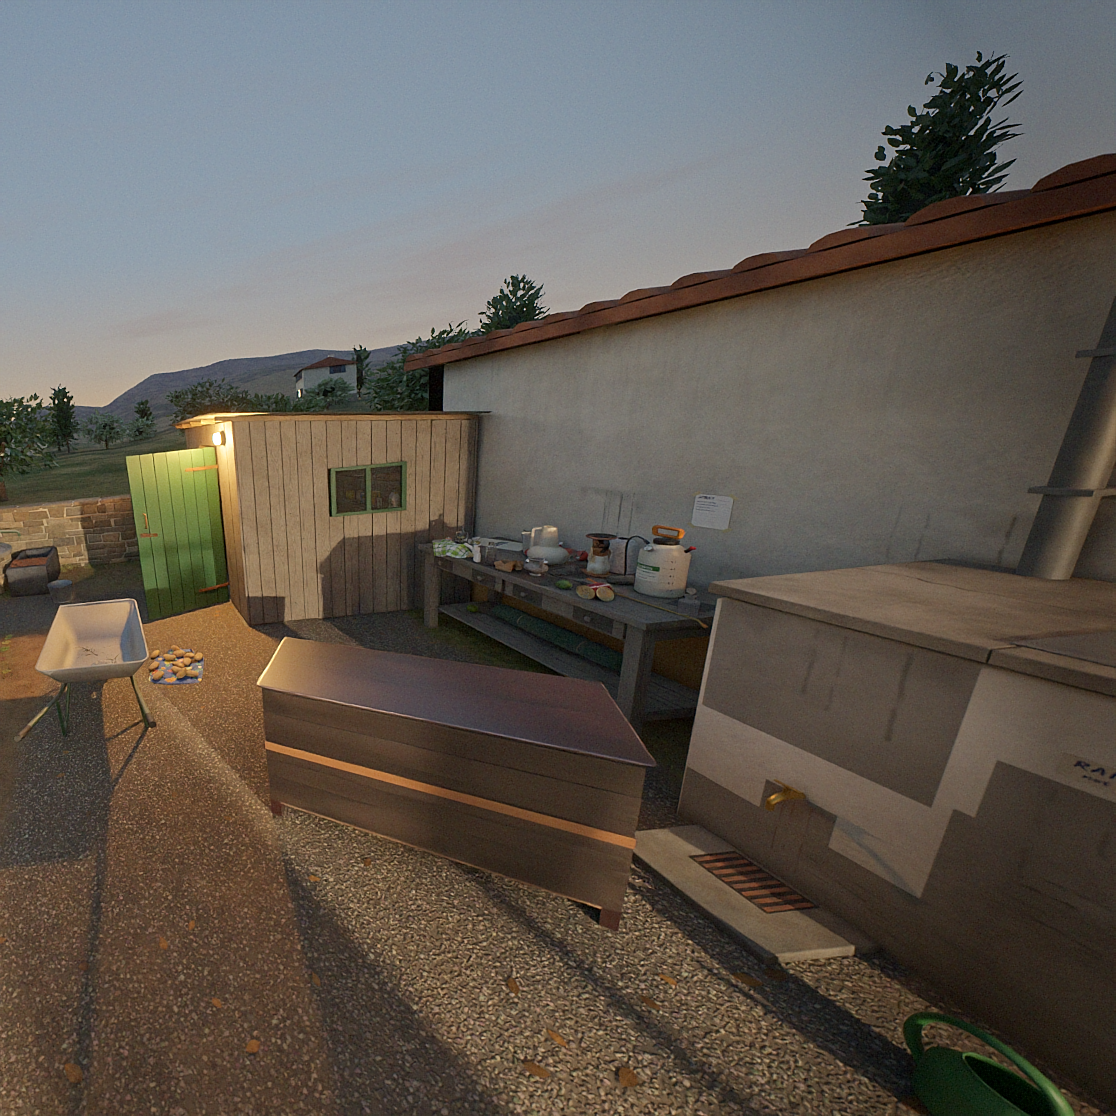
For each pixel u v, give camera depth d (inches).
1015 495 60.08
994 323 59.78
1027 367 58.06
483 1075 47.42
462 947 58.85
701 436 91.41
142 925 65.06
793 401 78.39
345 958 58.83
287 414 138.80
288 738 75.41
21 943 64.16
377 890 66.89
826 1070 45.61
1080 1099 42.42
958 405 63.18
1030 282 57.10
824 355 74.28
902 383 67.37
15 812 87.40
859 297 70.05
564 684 68.03
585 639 109.21
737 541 88.31
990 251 59.34
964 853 47.58
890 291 67.24
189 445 231.14
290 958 59.38
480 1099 45.80
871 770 53.02
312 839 76.02
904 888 51.87
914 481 67.58
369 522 151.96
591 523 115.68
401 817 69.41
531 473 130.53
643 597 91.79
